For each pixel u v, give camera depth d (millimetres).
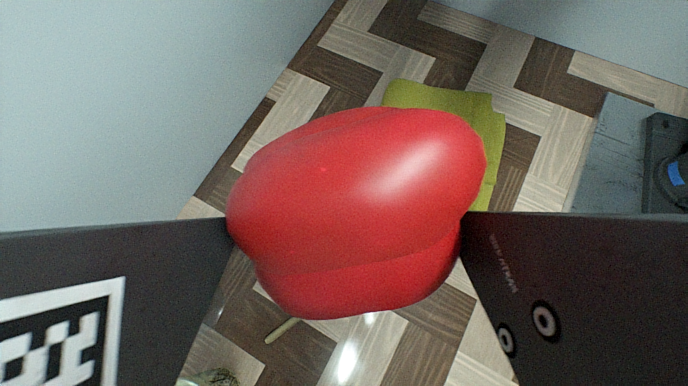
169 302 67
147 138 282
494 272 76
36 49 181
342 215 71
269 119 415
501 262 72
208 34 290
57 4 180
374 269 80
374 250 76
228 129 388
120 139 258
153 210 333
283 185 75
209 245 87
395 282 81
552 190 361
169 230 67
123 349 52
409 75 426
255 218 78
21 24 170
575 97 401
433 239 79
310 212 72
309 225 74
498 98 407
